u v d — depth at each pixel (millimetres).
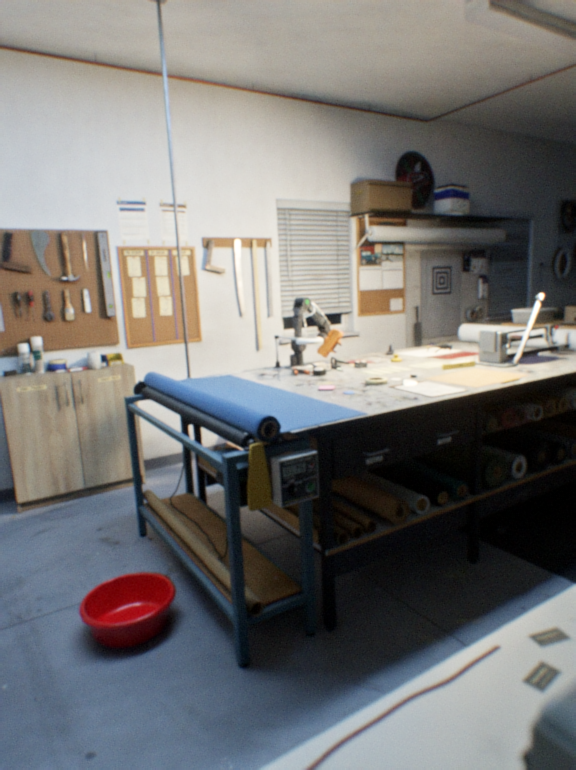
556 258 6611
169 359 4164
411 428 2258
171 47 3483
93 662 2050
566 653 923
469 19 3087
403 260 5308
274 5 3015
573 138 6302
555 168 6429
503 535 2899
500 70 4115
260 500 1894
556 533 2896
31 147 3460
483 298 6020
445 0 3041
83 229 3675
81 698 1870
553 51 3805
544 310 4526
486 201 5857
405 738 766
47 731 1735
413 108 4940
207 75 3967
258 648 2089
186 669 1990
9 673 2010
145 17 3086
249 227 4372
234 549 1887
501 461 2625
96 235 3725
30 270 3515
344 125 4727
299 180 4561
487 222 5894
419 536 2440
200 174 4088
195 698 1848
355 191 4776
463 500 2506
